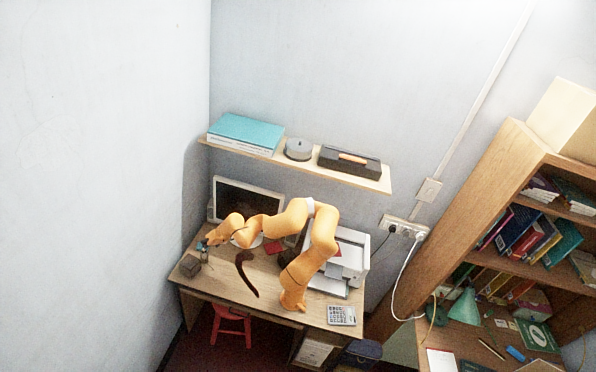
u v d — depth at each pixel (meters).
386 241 1.631
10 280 0.546
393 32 0.995
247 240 1.117
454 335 1.383
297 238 1.586
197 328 1.868
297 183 1.511
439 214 1.440
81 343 0.833
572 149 0.825
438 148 1.228
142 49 0.773
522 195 0.993
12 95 0.461
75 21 0.540
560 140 0.838
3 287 0.532
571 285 1.143
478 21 0.910
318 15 1.013
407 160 1.297
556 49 0.898
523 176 0.895
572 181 1.151
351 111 1.214
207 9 1.047
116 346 1.051
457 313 1.184
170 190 1.196
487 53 0.963
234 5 1.046
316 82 1.170
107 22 0.622
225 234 1.160
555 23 0.854
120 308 1.024
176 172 1.206
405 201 1.437
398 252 1.666
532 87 0.992
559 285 1.134
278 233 1.018
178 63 0.977
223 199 1.439
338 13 0.995
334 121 1.259
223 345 1.819
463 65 1.007
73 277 0.741
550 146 0.876
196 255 1.465
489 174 1.098
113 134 0.763
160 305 1.390
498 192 1.011
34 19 0.457
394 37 1.005
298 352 1.667
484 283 1.428
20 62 0.457
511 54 0.945
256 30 1.089
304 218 1.005
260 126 1.270
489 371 1.236
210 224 1.647
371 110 1.193
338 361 1.703
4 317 0.546
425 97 1.111
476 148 1.188
